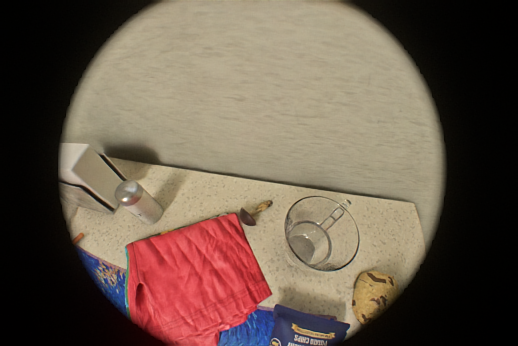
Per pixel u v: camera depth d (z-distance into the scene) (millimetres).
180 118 273
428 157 239
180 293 200
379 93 186
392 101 189
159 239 234
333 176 323
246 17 152
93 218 272
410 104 185
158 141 330
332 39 154
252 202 302
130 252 215
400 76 163
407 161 257
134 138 335
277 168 333
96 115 297
